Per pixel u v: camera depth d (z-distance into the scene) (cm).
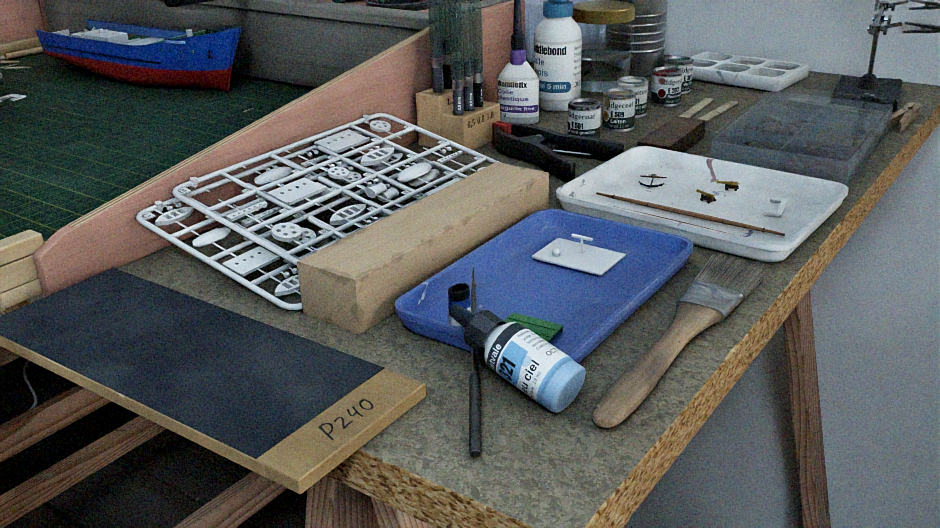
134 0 106.0
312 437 40.4
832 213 64.1
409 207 58.1
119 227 58.3
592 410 43.1
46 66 107.7
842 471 120.1
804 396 106.3
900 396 111.5
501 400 44.1
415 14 83.2
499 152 78.2
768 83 93.1
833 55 101.1
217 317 50.7
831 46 100.9
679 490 137.5
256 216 60.5
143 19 106.4
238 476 161.8
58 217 63.8
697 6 108.0
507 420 42.6
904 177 101.6
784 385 120.3
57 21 117.1
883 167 72.3
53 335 49.4
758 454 126.8
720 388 47.0
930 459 112.3
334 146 69.7
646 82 85.7
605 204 66.2
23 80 101.5
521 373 42.3
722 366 46.5
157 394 43.8
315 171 71.8
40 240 55.1
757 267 56.6
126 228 58.8
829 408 117.7
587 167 74.2
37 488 133.8
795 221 62.5
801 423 107.8
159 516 152.8
